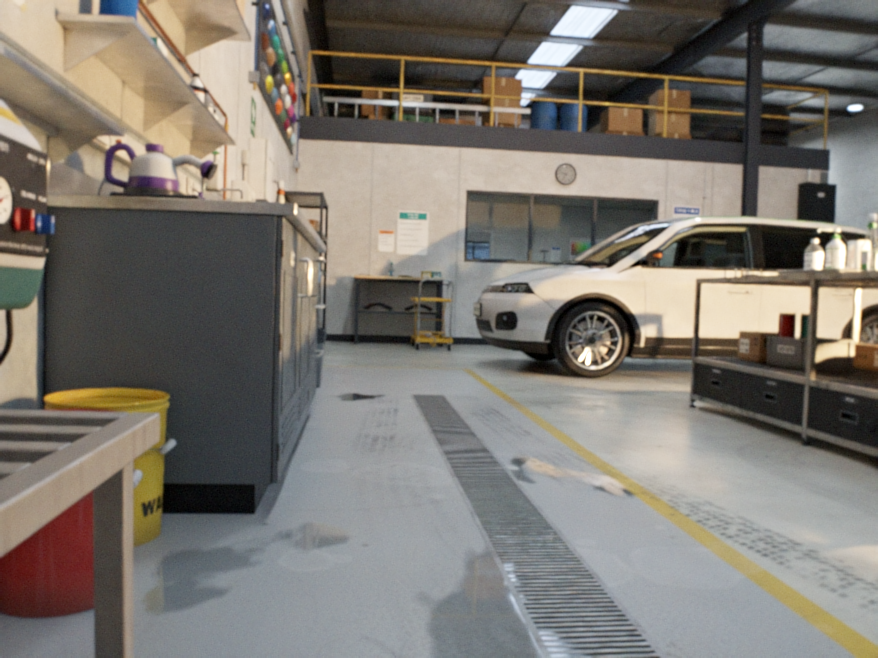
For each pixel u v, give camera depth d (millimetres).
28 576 1332
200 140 3560
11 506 402
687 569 1721
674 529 2030
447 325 9886
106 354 1981
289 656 1247
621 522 2085
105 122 1885
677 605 1510
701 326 6119
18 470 475
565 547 1854
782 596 1565
